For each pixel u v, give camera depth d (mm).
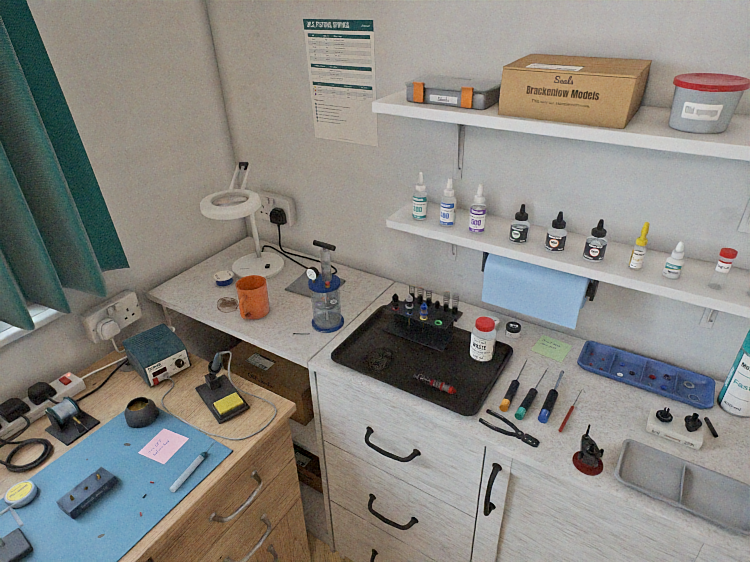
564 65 900
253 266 1559
